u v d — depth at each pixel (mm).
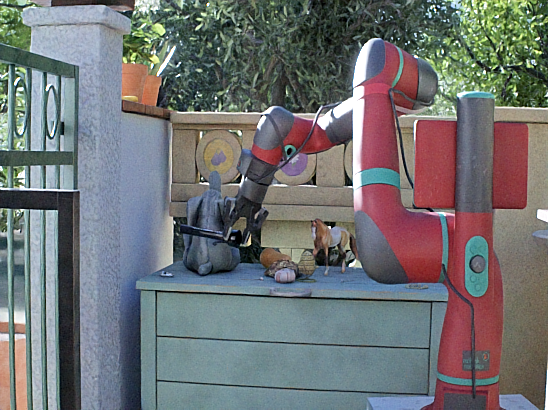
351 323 2336
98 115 2206
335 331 2342
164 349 2403
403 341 2320
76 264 1189
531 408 1867
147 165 2726
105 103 2257
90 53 2199
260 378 2373
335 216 2833
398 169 1880
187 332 2393
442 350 1769
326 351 2347
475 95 1724
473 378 1710
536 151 2714
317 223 2547
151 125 2766
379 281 1829
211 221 2590
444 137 1780
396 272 1800
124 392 2511
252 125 2877
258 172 2282
